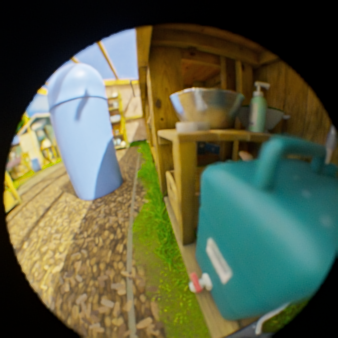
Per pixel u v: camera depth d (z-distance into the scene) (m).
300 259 0.054
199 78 0.781
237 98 0.255
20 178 2.418
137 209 0.693
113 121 2.423
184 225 0.336
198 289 0.212
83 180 0.731
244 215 0.111
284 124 0.409
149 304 0.278
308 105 0.260
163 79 0.379
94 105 0.580
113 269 0.376
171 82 0.392
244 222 0.111
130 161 1.695
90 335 0.166
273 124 0.344
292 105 0.330
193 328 0.213
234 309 0.136
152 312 0.257
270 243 0.080
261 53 0.292
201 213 0.234
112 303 0.267
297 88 0.269
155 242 0.489
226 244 0.157
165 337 0.194
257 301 0.091
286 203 0.090
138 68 0.364
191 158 0.238
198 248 0.292
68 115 0.496
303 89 0.247
